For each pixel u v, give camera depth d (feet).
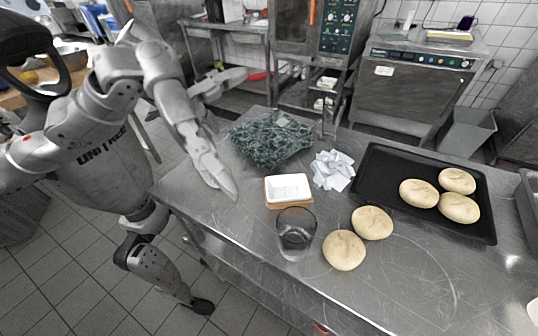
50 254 4.581
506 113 6.049
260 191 1.983
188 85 10.885
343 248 1.409
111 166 1.639
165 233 4.863
